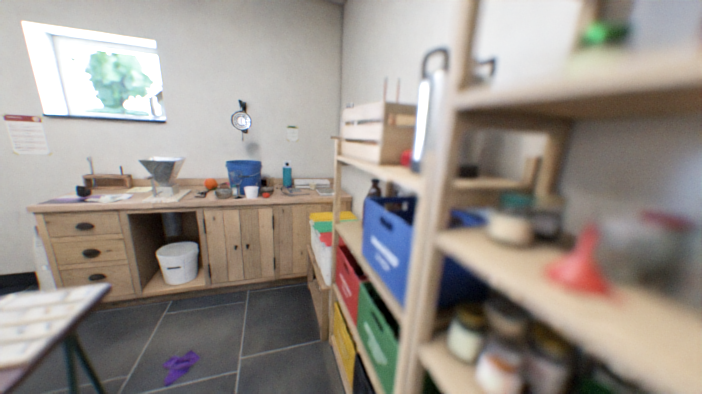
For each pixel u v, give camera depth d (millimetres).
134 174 2216
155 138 2195
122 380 1409
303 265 2327
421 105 743
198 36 2104
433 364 598
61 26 1836
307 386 1432
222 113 2307
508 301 665
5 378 649
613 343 277
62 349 1579
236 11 2141
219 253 2050
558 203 531
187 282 2100
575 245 544
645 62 246
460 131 520
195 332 1766
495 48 831
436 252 588
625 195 539
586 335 300
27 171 1986
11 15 1745
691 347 275
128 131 2122
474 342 584
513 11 767
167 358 1557
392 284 828
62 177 2064
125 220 1778
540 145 704
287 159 2603
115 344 1635
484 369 531
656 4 487
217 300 2106
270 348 1669
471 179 744
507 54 791
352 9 2153
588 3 558
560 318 327
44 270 1836
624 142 538
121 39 2033
